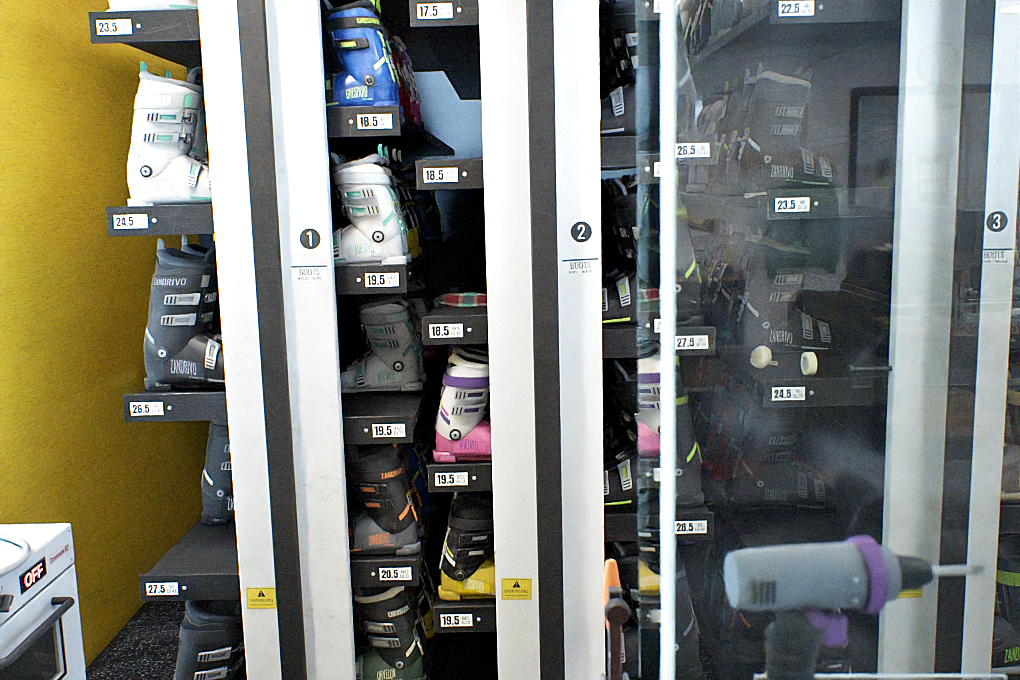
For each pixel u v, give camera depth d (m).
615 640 1.182
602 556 2.183
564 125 2.034
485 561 2.334
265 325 2.042
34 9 2.897
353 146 3.053
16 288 2.753
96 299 3.277
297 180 2.056
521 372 2.118
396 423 2.218
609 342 2.185
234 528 2.627
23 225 2.801
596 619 2.206
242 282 2.091
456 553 2.290
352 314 3.057
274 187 1.999
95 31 2.086
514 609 2.204
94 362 3.250
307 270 2.085
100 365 3.296
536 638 2.215
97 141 3.315
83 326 3.174
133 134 2.203
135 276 3.618
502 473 2.154
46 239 2.937
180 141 2.205
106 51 3.406
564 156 2.044
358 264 2.222
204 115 2.349
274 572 2.131
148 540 3.683
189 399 2.212
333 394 2.128
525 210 2.062
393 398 2.468
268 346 2.049
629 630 2.368
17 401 2.744
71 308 3.091
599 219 2.064
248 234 2.074
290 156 2.048
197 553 2.450
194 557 2.423
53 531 1.980
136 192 2.222
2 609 1.725
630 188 2.573
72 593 2.028
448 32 2.309
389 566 2.272
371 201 2.178
